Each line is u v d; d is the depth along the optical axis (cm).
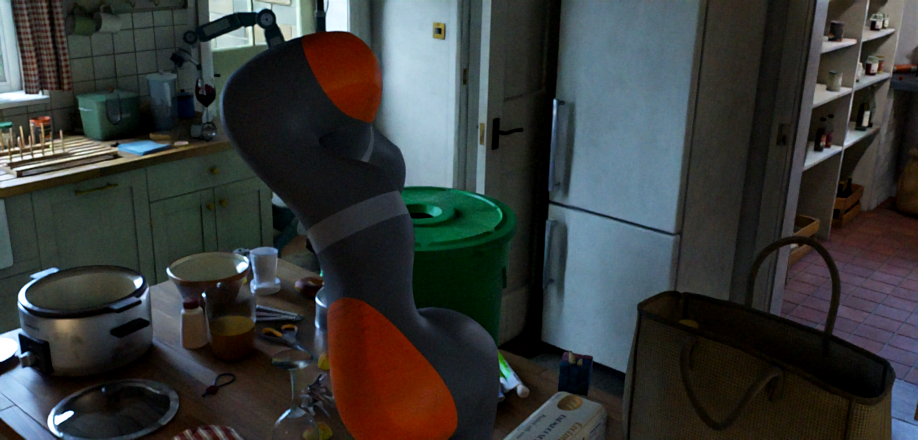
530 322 415.5
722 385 136.5
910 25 603.5
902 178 596.0
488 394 114.7
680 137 326.3
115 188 344.0
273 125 113.8
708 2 314.5
